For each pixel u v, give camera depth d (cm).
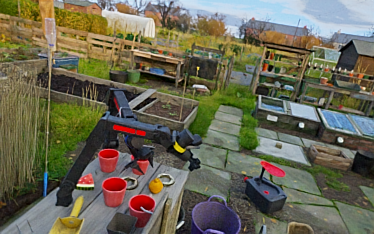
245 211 246.4
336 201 291.8
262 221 236.7
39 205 102.0
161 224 93.6
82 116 372.0
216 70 675.2
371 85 678.2
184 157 103.3
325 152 404.0
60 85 427.6
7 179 194.0
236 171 317.0
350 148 473.5
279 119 515.9
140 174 133.6
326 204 282.3
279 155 384.4
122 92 124.6
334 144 479.1
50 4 448.5
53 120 361.4
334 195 303.9
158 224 87.0
